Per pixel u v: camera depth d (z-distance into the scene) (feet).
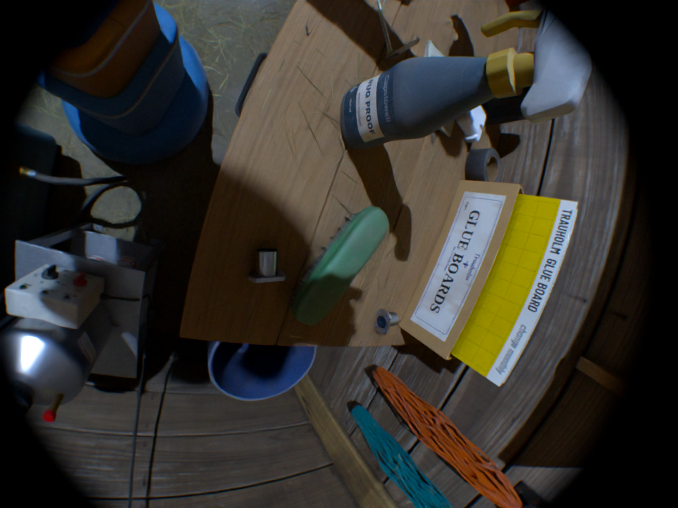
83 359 1.192
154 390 2.269
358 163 1.012
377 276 1.287
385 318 1.318
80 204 2.292
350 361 2.560
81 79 0.899
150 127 1.999
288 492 1.725
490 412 1.229
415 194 1.244
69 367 1.051
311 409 2.830
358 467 1.913
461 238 1.319
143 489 1.219
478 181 1.296
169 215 2.959
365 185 1.067
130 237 2.765
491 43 1.223
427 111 0.549
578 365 0.831
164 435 1.811
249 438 2.220
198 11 2.164
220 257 0.851
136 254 2.539
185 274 3.309
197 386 2.654
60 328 1.105
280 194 0.889
